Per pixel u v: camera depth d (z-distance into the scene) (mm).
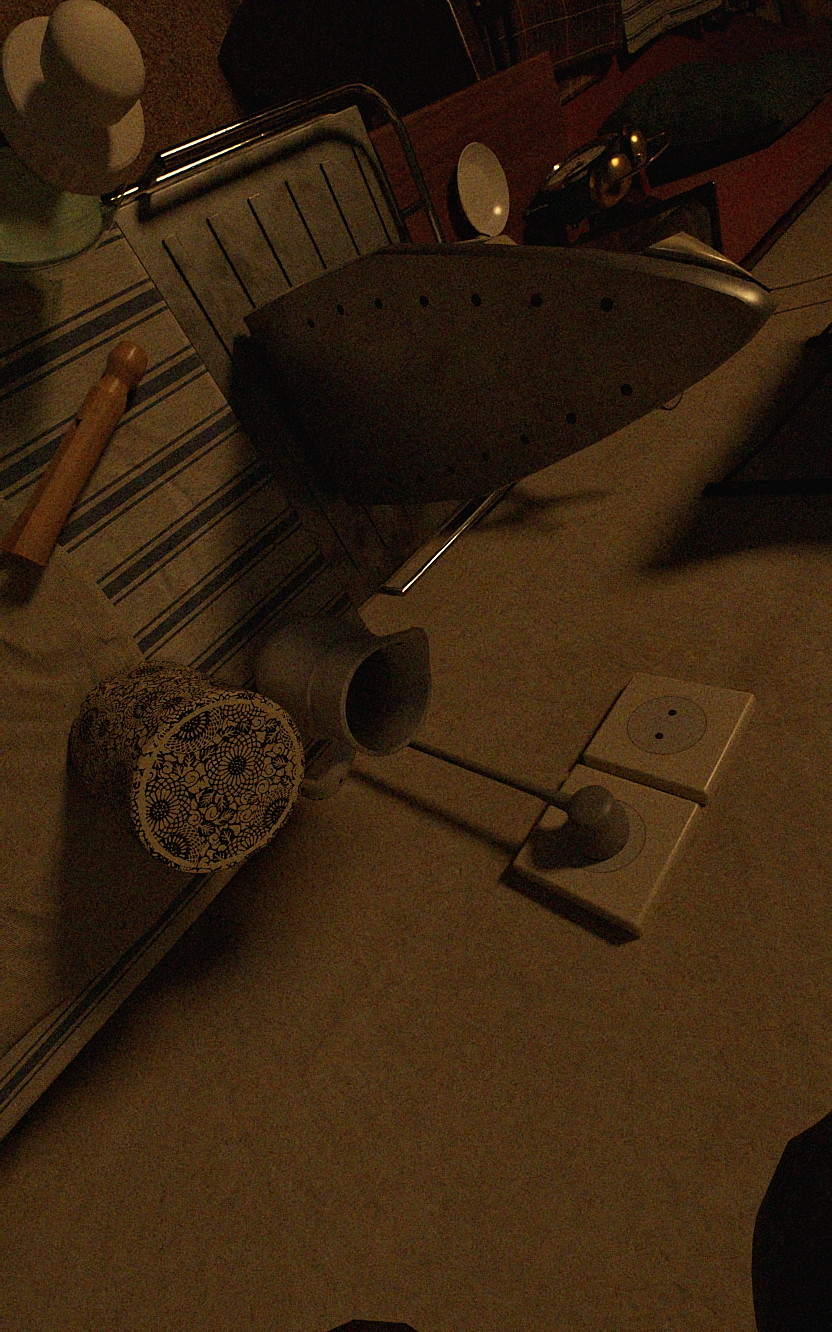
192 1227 300
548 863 350
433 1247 254
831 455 540
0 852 257
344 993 360
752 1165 230
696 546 529
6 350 231
